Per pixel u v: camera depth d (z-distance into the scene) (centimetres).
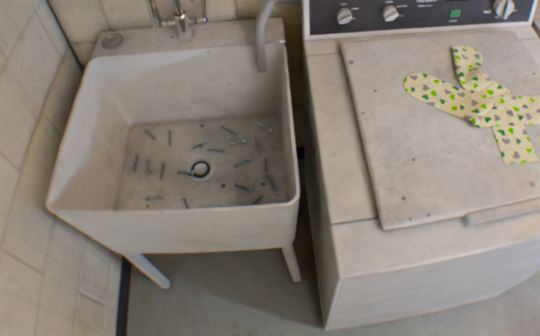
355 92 89.8
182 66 113.2
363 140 81.3
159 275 126.4
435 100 88.0
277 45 112.1
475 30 109.3
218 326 127.9
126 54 107.7
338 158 80.3
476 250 66.1
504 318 128.8
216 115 129.3
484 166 76.2
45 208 91.5
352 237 68.5
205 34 114.0
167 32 114.4
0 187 74.1
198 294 136.2
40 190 90.8
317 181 95.1
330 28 103.7
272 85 123.0
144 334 122.8
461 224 69.9
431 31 108.4
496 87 89.7
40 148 94.2
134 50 108.9
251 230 88.7
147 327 124.9
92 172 97.3
